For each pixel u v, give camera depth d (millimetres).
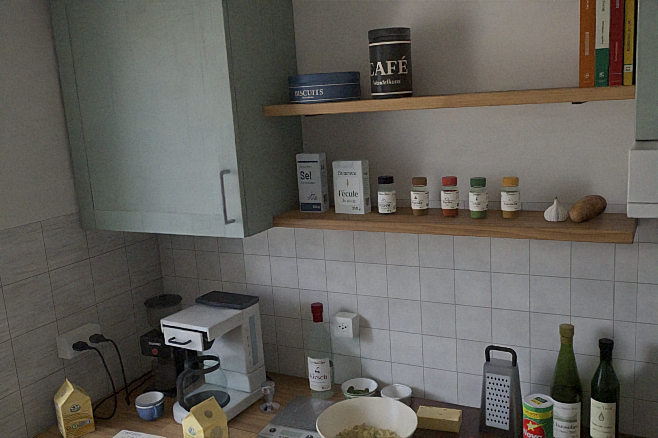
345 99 1637
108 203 1864
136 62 1705
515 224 1475
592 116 1514
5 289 1741
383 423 1671
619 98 1299
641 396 1587
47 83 1834
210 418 1614
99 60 1765
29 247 1801
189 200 1719
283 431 1692
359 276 1891
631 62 1279
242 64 1616
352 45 1759
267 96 1720
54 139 1861
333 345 1985
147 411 1826
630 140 1487
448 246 1741
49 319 1868
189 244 2175
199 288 2195
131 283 2148
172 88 1667
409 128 1732
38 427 1849
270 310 2072
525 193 1624
